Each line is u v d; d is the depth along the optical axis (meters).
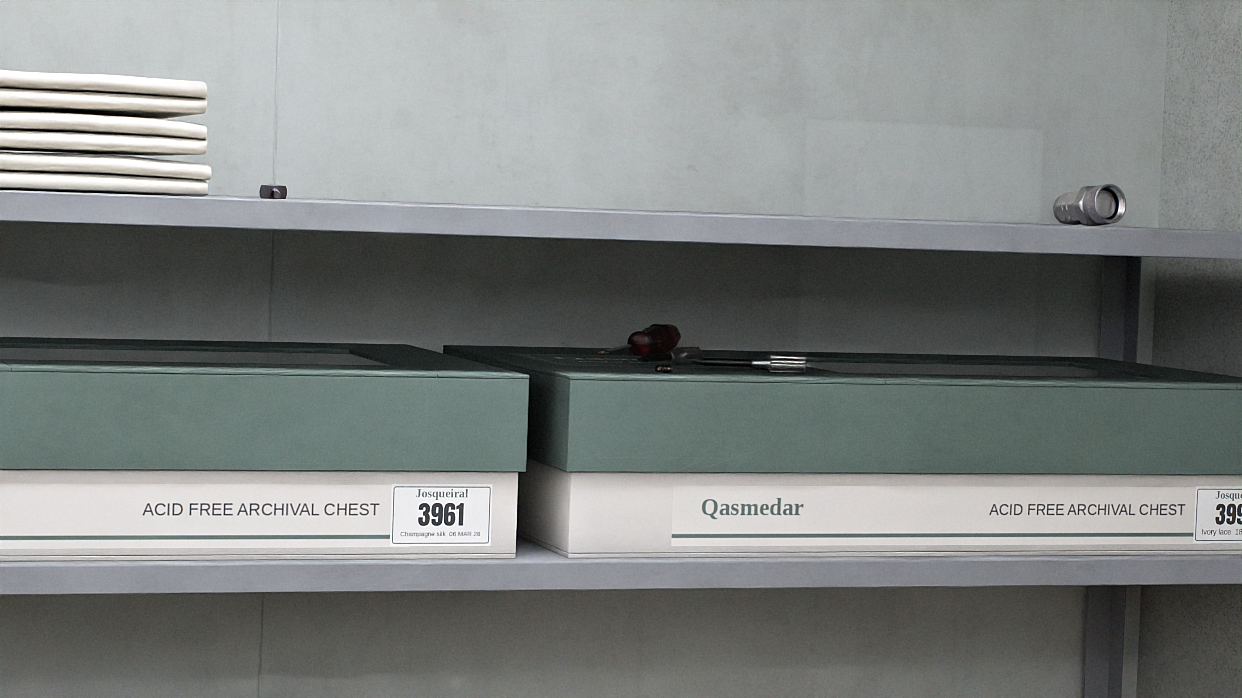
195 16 3.177
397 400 2.711
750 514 2.836
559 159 3.318
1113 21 3.527
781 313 3.416
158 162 2.664
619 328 3.354
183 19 3.173
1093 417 2.940
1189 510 2.988
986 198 3.489
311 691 3.268
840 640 3.467
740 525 2.833
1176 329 3.516
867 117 3.434
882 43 3.434
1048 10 3.499
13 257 3.132
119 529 2.643
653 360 2.946
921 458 2.883
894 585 2.864
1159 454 2.966
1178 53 3.523
